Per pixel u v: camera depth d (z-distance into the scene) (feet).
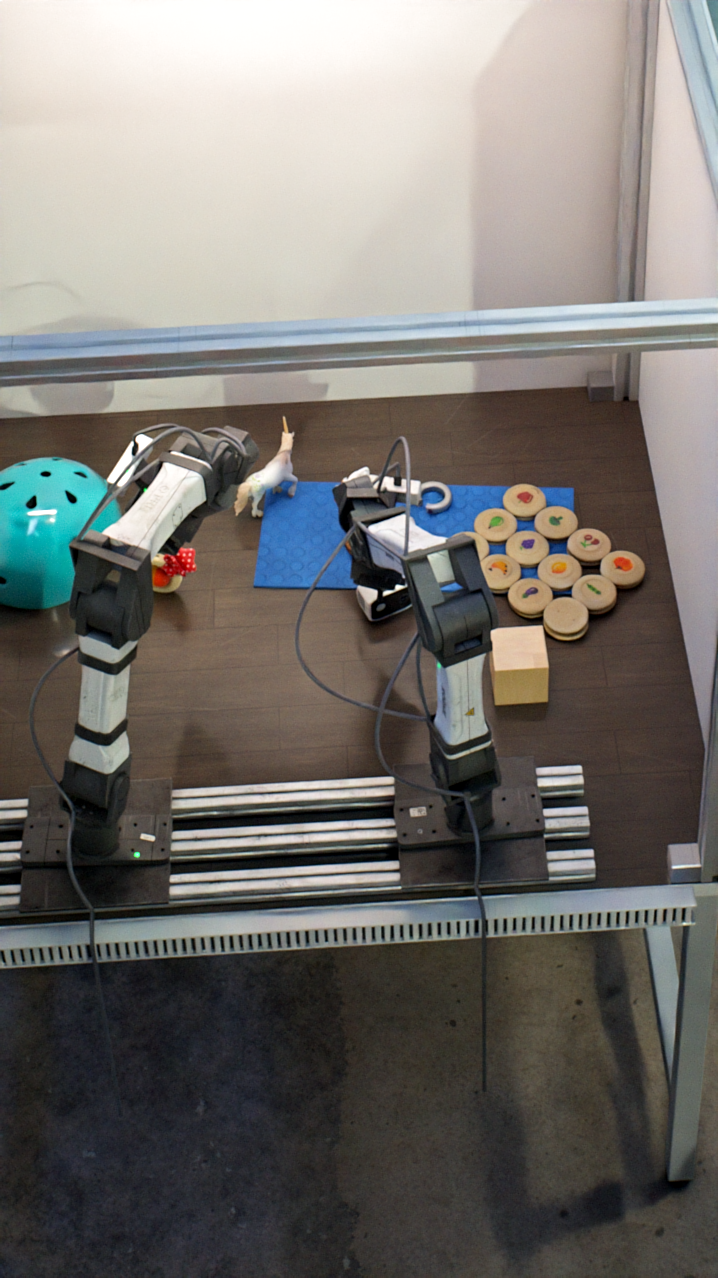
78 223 12.090
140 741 11.189
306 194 12.060
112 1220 12.068
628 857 10.640
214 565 12.033
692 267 10.693
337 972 13.131
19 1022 12.936
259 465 12.573
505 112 11.815
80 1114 12.515
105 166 11.878
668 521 11.942
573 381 12.963
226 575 11.979
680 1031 11.295
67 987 13.094
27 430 12.812
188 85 11.603
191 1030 12.877
